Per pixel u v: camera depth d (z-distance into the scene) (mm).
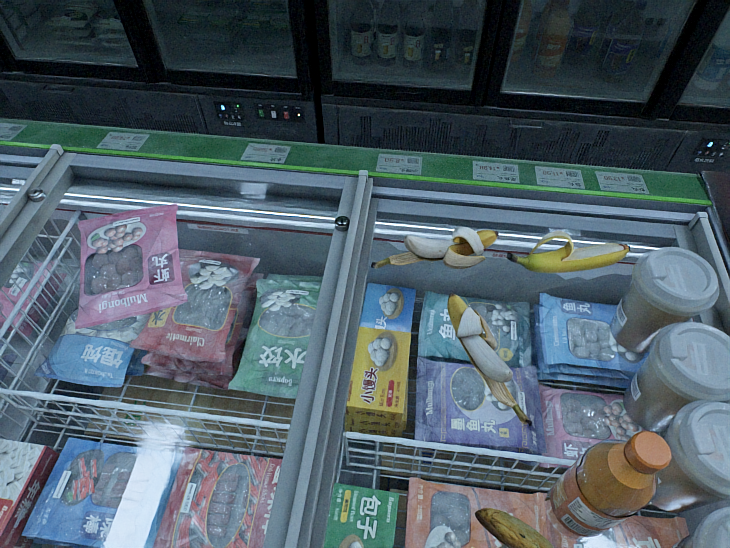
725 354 575
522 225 882
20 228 845
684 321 658
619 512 487
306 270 1091
